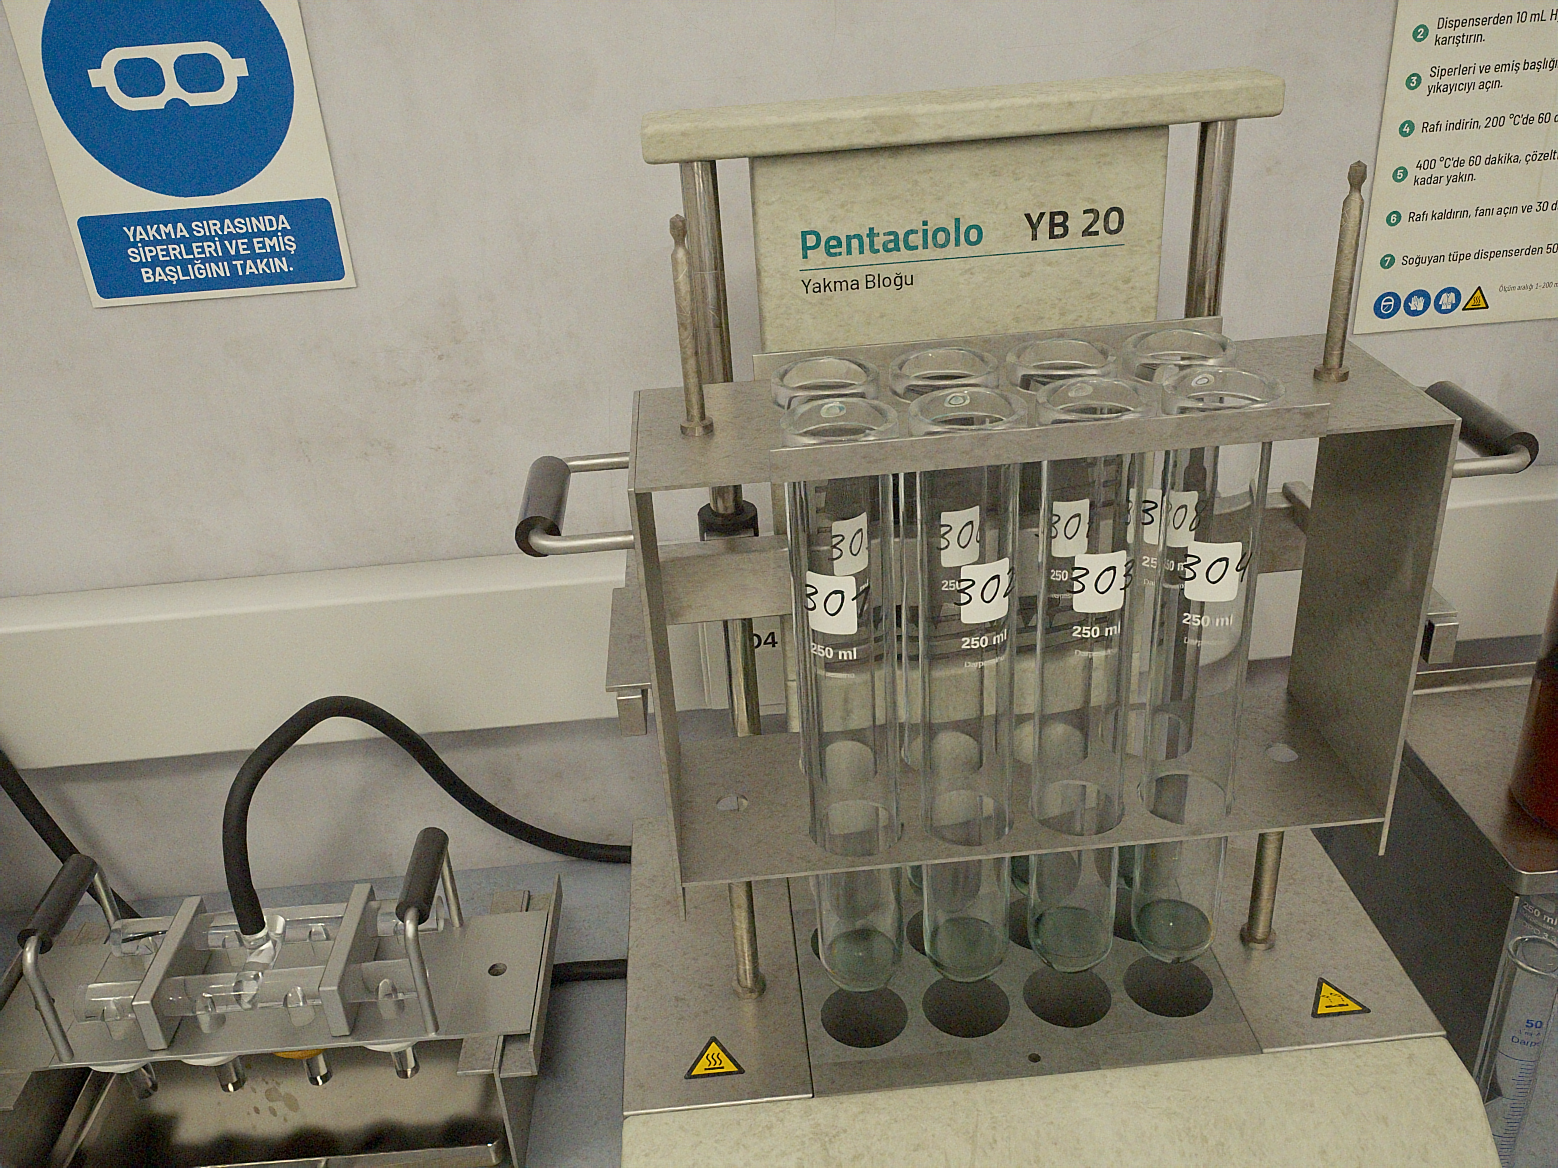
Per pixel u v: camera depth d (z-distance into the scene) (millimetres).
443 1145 823
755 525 734
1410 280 892
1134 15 808
